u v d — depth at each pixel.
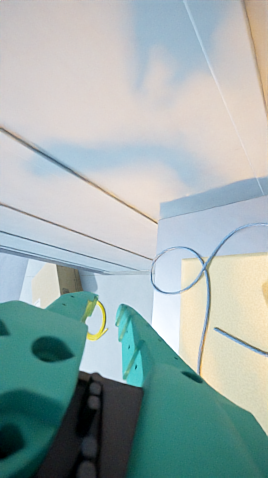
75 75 0.213
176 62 0.194
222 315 0.298
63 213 0.574
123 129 0.275
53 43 0.189
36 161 0.347
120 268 1.420
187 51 0.185
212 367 0.288
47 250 1.072
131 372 0.071
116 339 1.569
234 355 0.275
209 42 0.172
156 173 0.362
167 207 0.483
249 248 0.300
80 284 2.046
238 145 0.283
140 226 0.618
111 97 0.233
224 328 0.292
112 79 0.214
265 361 0.252
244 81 0.198
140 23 0.170
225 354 0.282
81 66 0.205
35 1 0.164
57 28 0.179
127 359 0.075
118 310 0.106
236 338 0.279
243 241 0.308
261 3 0.154
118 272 1.579
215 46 0.174
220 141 0.279
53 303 0.072
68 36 0.183
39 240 0.887
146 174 0.367
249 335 0.270
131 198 0.457
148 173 0.364
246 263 0.296
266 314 0.264
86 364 1.706
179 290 0.356
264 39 0.173
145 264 1.195
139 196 0.445
